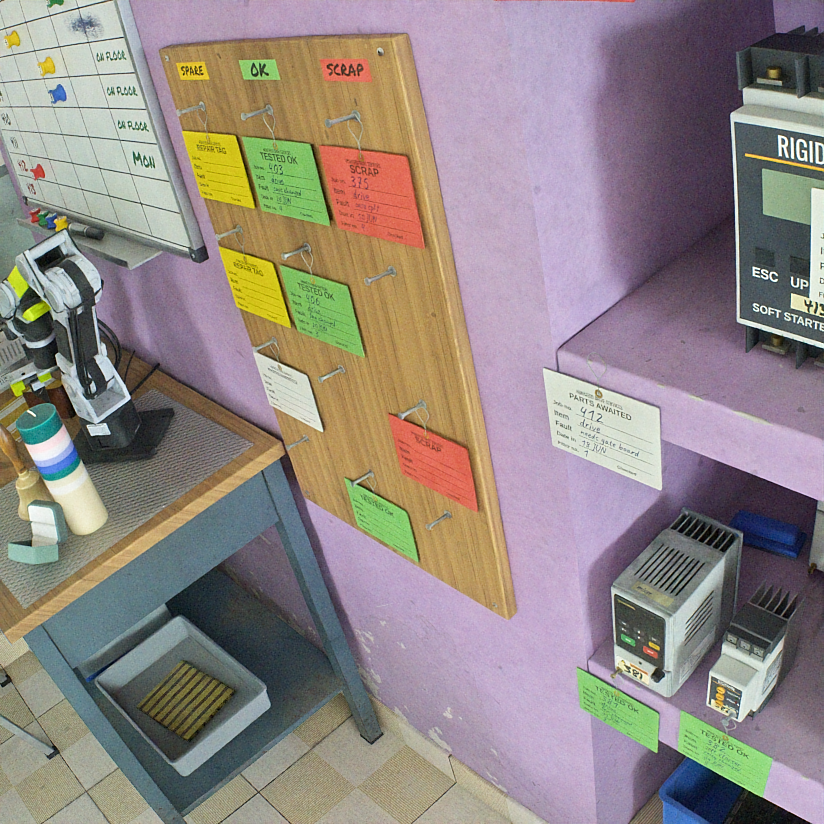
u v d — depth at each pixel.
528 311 0.790
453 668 1.368
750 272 0.652
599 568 0.987
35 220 1.625
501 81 0.663
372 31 0.738
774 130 0.568
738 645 0.864
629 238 0.825
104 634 1.246
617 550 1.004
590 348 0.781
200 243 1.218
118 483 1.353
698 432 0.707
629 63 0.746
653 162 0.817
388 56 0.713
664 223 0.862
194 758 1.537
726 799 1.385
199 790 1.510
